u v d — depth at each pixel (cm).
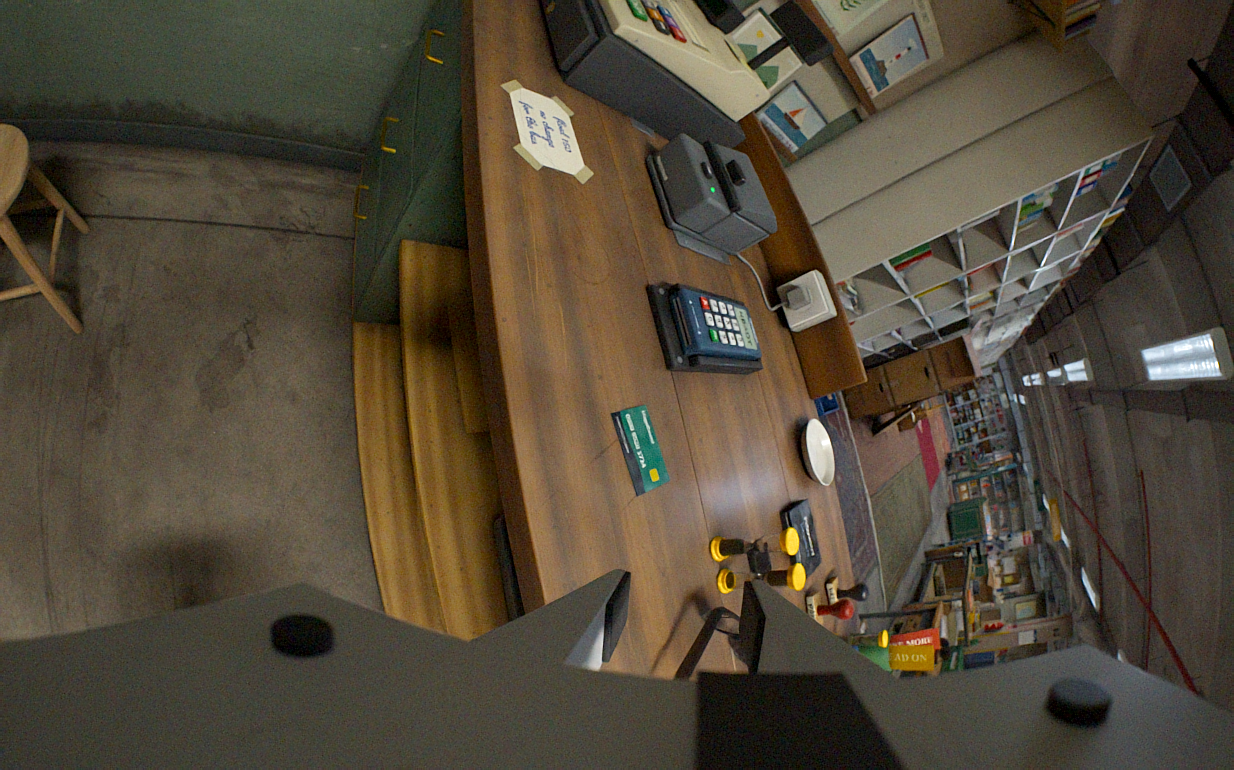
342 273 114.2
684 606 40.9
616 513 39.0
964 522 719.9
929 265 191.6
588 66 54.9
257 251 96.6
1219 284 89.4
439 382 74.2
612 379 44.1
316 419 98.8
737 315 58.8
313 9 65.9
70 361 53.4
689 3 67.5
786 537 39.6
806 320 75.2
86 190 58.0
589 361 42.7
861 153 147.9
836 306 74.9
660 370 49.9
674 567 41.7
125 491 58.9
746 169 63.9
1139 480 272.1
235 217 93.0
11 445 37.4
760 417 62.9
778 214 83.2
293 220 106.2
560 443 37.4
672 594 40.4
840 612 52.5
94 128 55.2
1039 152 95.1
